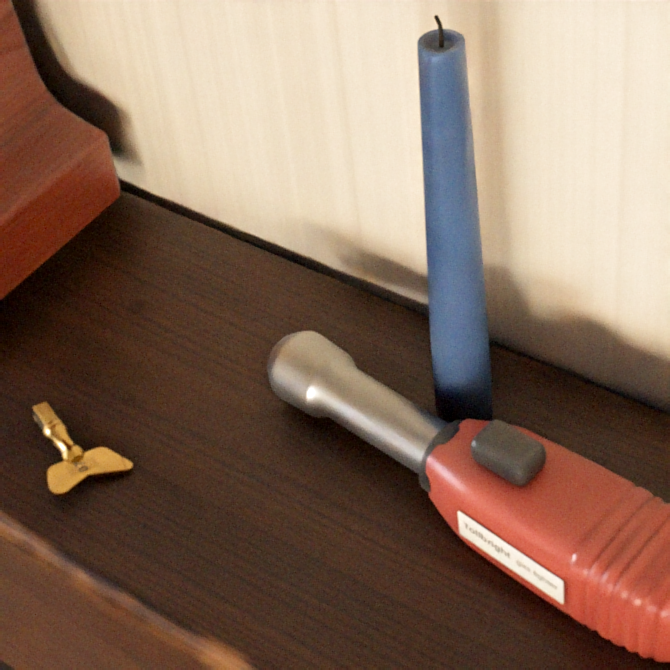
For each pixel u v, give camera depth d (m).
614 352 0.531
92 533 0.489
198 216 0.633
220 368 0.552
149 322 0.574
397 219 0.556
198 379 0.548
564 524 0.441
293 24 0.524
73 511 0.497
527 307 0.543
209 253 0.607
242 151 0.586
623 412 0.526
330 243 0.589
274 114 0.560
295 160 0.570
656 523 0.438
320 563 0.477
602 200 0.488
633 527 0.438
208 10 0.546
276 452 0.517
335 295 0.583
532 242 0.520
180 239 0.615
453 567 0.473
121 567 0.477
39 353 0.562
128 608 0.469
